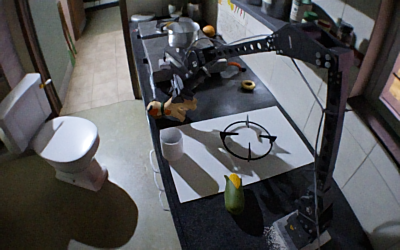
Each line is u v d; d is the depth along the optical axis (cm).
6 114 109.9
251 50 57.7
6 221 138.1
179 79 84.9
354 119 63.0
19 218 142.4
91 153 139.9
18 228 136.3
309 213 52.4
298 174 79.5
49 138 141.0
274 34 43.3
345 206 69.2
